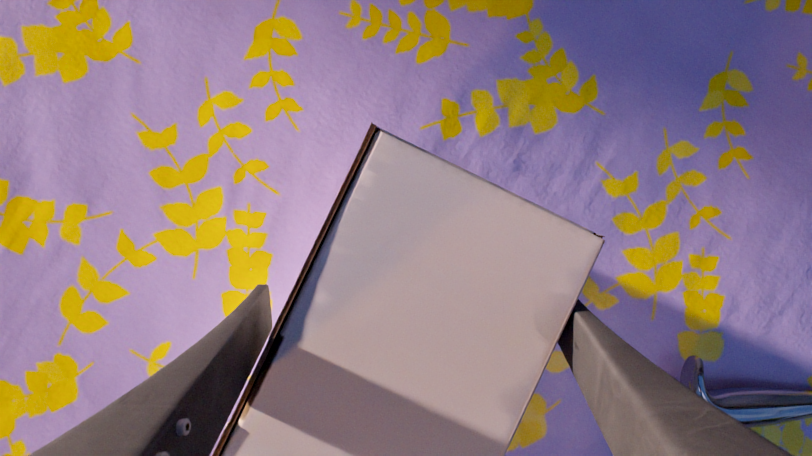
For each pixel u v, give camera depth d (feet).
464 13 0.980
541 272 0.468
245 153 0.961
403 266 0.461
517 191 0.987
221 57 0.958
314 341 0.457
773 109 1.012
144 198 0.952
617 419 0.370
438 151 0.979
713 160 1.007
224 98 0.958
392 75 0.974
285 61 0.964
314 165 0.968
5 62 0.938
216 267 0.959
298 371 0.457
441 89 0.979
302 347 0.457
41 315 0.944
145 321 0.953
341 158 0.970
